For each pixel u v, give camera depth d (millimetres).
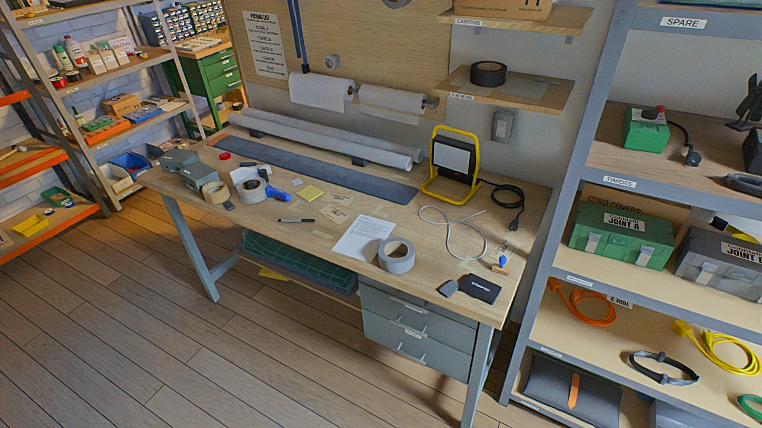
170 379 1910
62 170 2899
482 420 1719
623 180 957
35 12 2332
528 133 1500
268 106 2116
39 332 2145
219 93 3345
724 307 1070
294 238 1369
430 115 1642
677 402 1267
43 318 2217
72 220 2707
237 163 1773
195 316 2197
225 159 1795
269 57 1893
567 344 1418
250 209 1506
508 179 1610
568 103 1370
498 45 1375
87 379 1923
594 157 1012
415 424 1714
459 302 1134
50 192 2863
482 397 1797
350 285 1978
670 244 1124
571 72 1311
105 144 2756
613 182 972
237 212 1494
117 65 2751
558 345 1416
